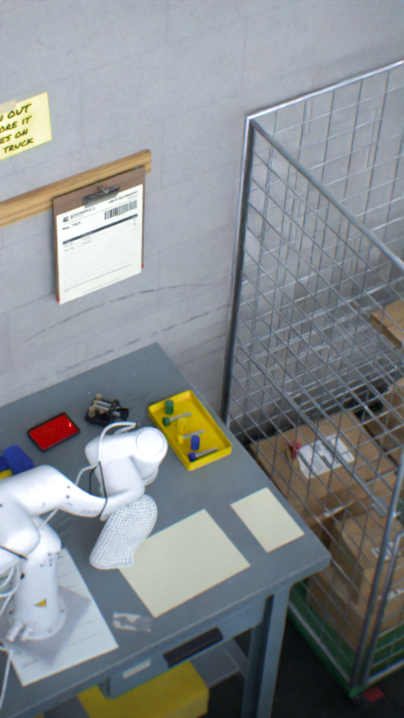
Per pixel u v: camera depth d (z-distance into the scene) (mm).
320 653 3835
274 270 3570
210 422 3451
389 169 3713
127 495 2692
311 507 3847
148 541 3214
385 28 3351
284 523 3251
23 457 3298
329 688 3942
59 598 3077
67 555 3187
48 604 2965
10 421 3465
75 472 3355
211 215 3455
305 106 3233
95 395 3527
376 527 3731
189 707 3681
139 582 3136
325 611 3737
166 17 2970
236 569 3161
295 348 4020
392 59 3437
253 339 3716
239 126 3303
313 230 3710
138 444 2746
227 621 3156
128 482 2707
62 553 3191
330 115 3301
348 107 3465
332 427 4011
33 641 3013
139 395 3528
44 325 3392
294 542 3217
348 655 3826
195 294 3621
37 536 2566
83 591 3120
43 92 2925
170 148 3229
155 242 3410
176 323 3657
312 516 3882
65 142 3047
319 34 3246
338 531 3724
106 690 3093
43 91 2923
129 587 3129
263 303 3801
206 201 3412
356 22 3285
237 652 3777
